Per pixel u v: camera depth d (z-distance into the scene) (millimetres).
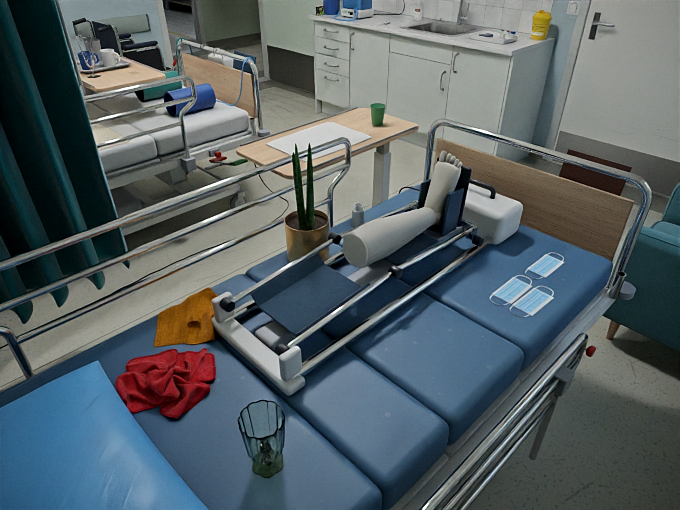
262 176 3786
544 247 1791
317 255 1550
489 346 1384
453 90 3721
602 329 2382
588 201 1775
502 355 1356
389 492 1065
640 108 3377
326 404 1223
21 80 1543
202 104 2954
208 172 3435
